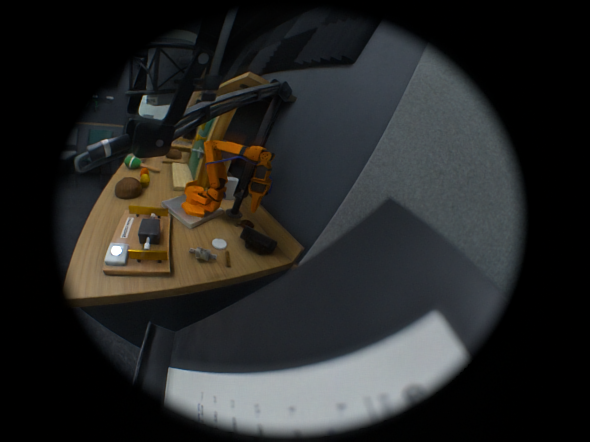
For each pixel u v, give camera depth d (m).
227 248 0.411
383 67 0.249
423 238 0.052
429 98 0.167
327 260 0.084
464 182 0.158
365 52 0.266
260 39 0.647
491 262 0.120
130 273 0.196
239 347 0.077
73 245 0.554
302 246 0.465
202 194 0.438
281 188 0.547
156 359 0.105
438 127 0.173
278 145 0.555
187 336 0.130
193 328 0.132
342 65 0.334
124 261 0.189
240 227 0.520
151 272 0.223
